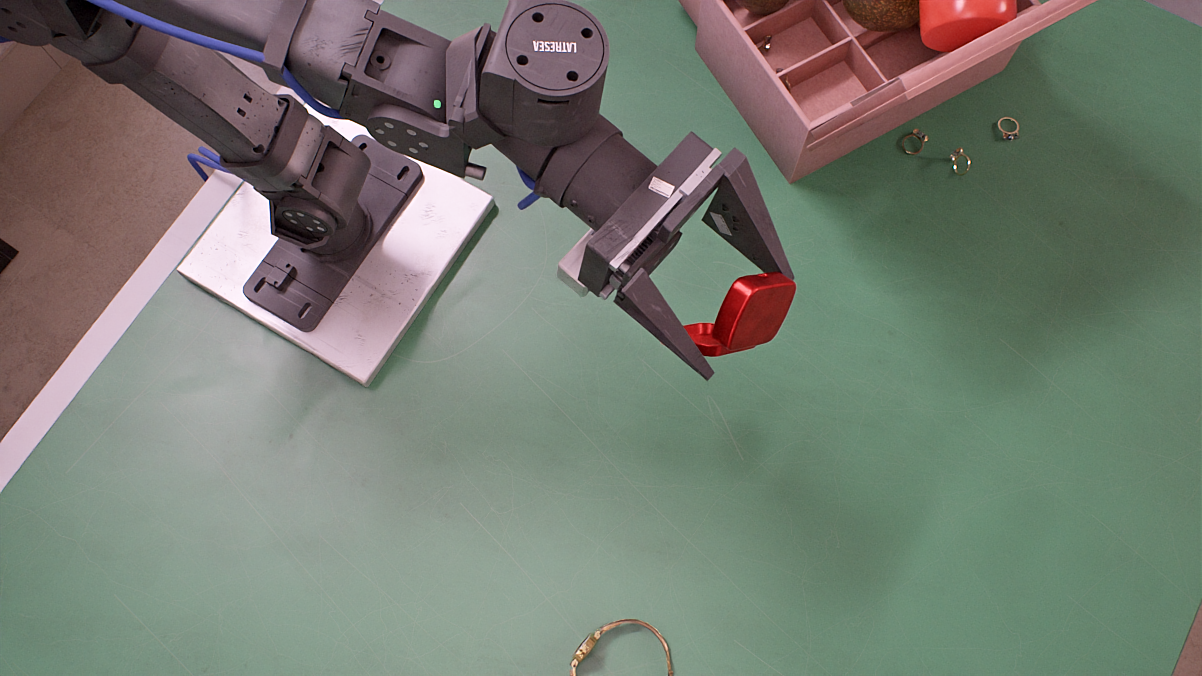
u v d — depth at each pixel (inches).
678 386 36.09
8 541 34.58
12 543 34.56
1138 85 39.77
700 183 24.30
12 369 65.66
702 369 25.65
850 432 35.51
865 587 33.85
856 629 33.43
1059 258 37.50
